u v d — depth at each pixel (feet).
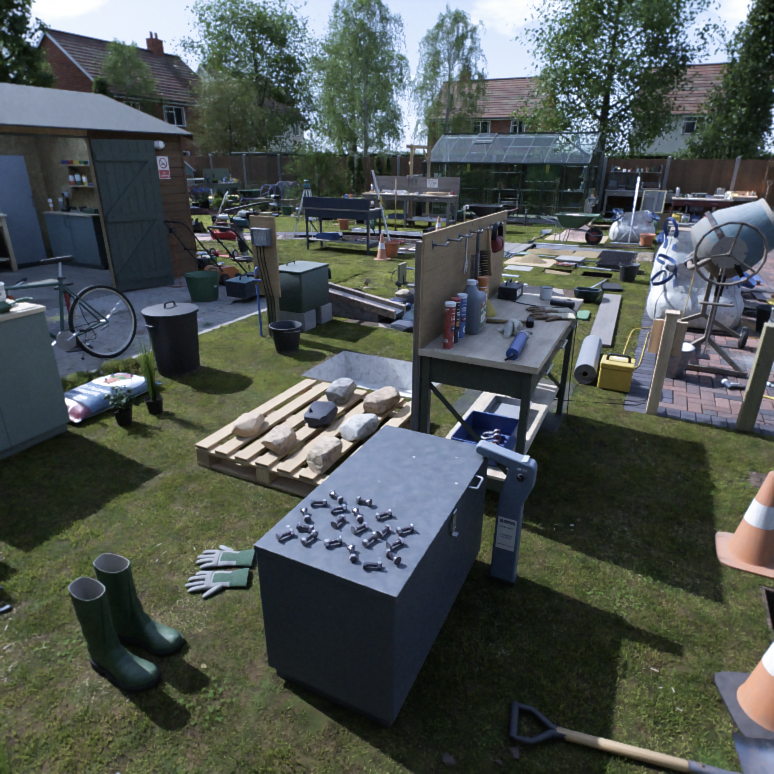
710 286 17.789
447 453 7.496
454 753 5.661
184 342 14.985
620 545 8.736
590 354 15.578
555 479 10.537
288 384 14.829
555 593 7.763
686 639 7.034
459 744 5.749
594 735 5.850
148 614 7.342
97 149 22.470
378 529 5.947
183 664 6.630
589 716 6.049
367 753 5.654
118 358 16.091
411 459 7.339
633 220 40.364
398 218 49.393
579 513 9.528
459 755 5.643
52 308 22.105
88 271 29.221
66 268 29.955
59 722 5.923
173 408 13.381
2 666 6.581
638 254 36.130
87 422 12.572
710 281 14.817
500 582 7.918
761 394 12.065
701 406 13.775
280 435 10.482
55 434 12.008
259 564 5.790
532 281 27.718
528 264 32.113
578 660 6.726
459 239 9.726
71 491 9.995
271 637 6.160
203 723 5.940
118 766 5.515
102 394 13.049
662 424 12.774
